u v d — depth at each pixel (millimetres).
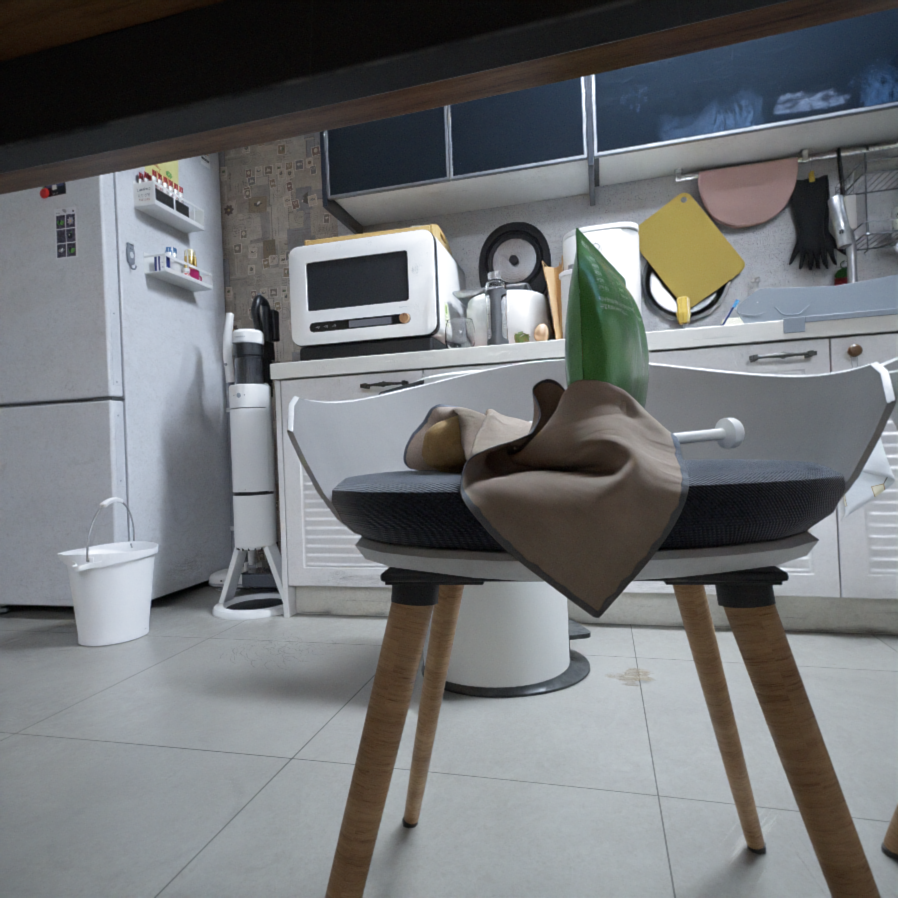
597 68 304
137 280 2159
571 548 361
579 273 441
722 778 939
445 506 394
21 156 291
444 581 471
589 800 892
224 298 2655
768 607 440
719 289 2162
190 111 258
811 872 733
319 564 1945
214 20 251
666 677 1346
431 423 649
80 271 2044
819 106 1788
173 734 1164
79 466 2050
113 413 2028
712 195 2125
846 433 515
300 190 2591
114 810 920
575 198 2297
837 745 1028
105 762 1068
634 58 298
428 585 487
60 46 273
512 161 2017
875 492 1513
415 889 726
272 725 1183
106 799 951
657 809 865
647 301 2194
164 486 2247
